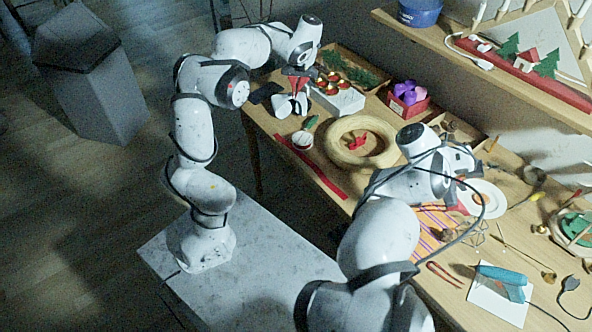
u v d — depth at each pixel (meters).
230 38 0.945
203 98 0.943
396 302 0.520
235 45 0.948
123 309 1.827
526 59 1.115
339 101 1.556
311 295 0.584
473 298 1.064
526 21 1.189
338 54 1.808
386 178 0.835
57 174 2.397
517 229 1.217
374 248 0.553
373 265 0.549
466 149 0.885
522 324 1.016
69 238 2.090
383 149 1.457
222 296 1.245
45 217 2.184
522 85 1.127
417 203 0.847
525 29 1.202
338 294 0.566
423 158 0.795
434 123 1.519
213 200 1.048
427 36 1.314
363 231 0.578
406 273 0.616
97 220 2.165
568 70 1.157
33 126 2.696
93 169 2.421
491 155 1.429
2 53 3.327
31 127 2.690
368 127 1.494
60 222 2.160
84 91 2.199
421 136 0.814
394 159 1.362
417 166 0.811
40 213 2.203
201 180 1.070
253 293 1.250
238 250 1.355
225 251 1.328
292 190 2.288
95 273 1.952
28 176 2.390
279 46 1.227
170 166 1.077
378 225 0.586
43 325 1.783
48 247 2.055
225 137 2.596
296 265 1.314
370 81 1.720
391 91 1.581
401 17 1.358
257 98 1.656
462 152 0.898
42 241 2.080
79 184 2.341
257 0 2.474
